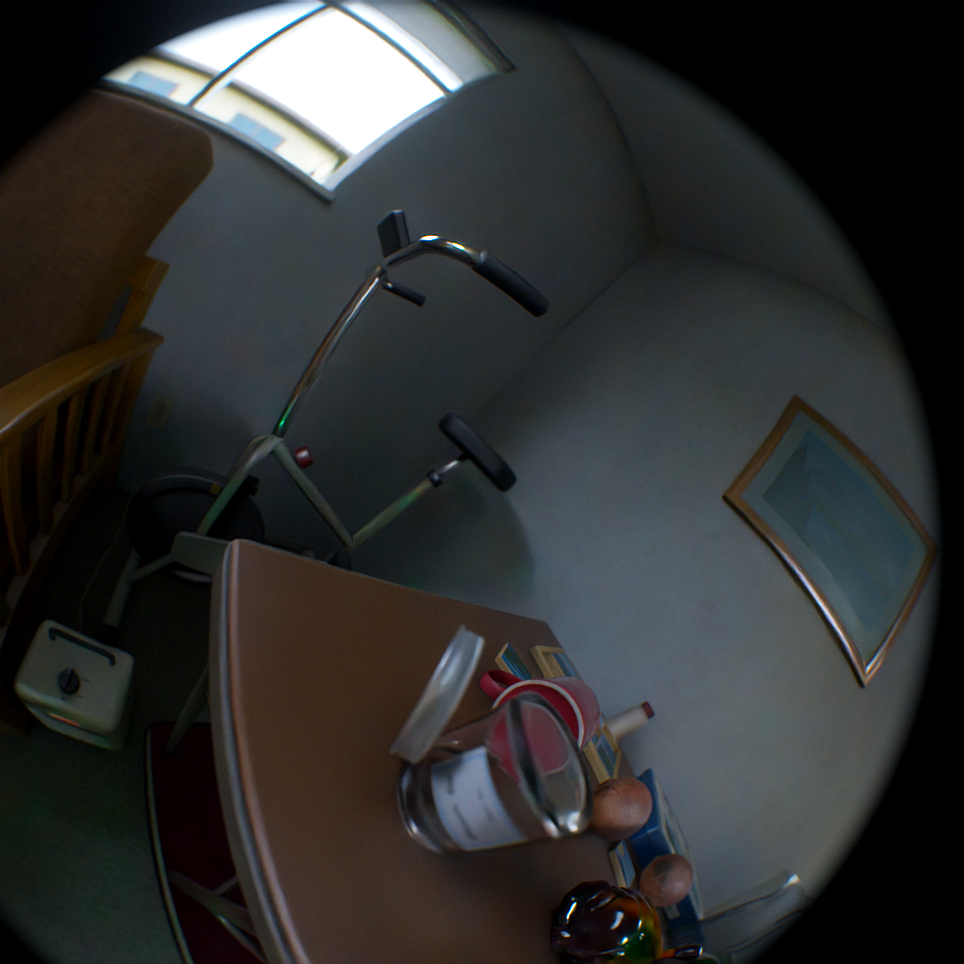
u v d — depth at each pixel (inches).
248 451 22.64
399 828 4.08
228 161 9.88
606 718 20.59
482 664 11.23
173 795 14.75
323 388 33.25
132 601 23.83
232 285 20.38
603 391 29.15
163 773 15.54
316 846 3.03
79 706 9.28
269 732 4.13
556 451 32.61
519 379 39.56
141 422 26.07
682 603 18.77
